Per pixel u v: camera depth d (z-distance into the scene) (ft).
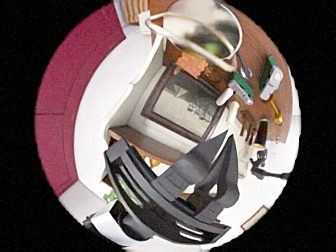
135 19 0.622
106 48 0.792
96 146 1.107
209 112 1.062
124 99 0.679
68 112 0.669
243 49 0.188
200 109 1.051
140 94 0.981
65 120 0.611
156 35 0.472
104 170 0.701
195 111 1.055
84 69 0.651
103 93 1.085
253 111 0.697
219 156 0.223
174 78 0.958
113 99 1.121
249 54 0.179
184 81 0.968
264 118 0.544
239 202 0.665
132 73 1.133
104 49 0.767
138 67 1.138
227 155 0.176
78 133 1.016
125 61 1.093
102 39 0.496
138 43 1.082
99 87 1.060
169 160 0.653
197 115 1.067
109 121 0.564
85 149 1.059
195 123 1.089
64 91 0.397
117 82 1.110
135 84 0.697
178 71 0.540
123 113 0.779
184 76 0.942
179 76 0.952
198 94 1.007
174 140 1.132
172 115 1.059
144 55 1.130
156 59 0.735
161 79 0.910
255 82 0.352
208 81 0.922
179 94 1.005
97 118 1.093
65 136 0.640
